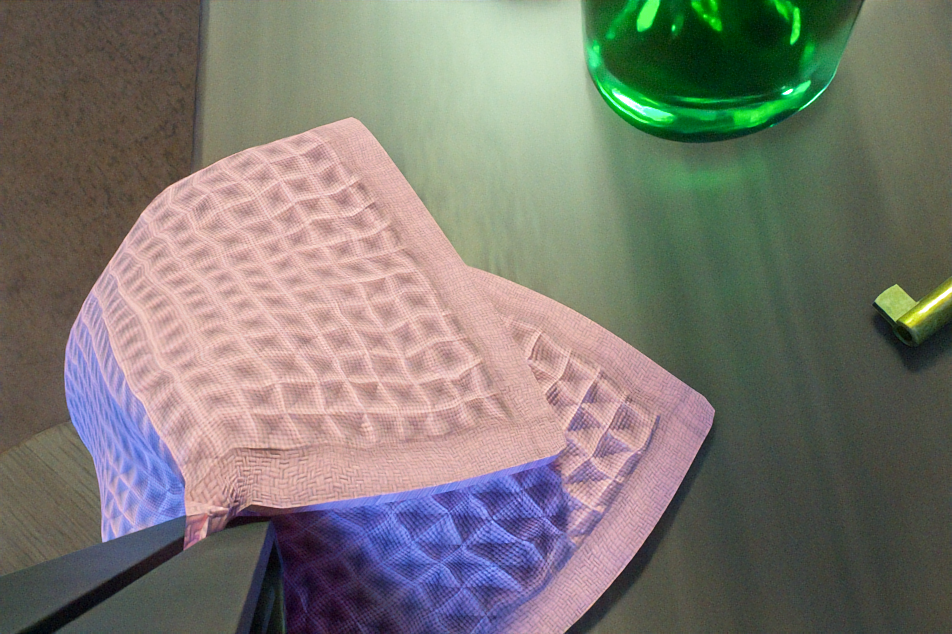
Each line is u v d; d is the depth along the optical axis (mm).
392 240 181
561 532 159
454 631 156
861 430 164
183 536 107
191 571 90
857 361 170
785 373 171
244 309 152
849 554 156
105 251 1125
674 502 165
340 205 185
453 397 152
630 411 168
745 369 172
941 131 186
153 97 1214
